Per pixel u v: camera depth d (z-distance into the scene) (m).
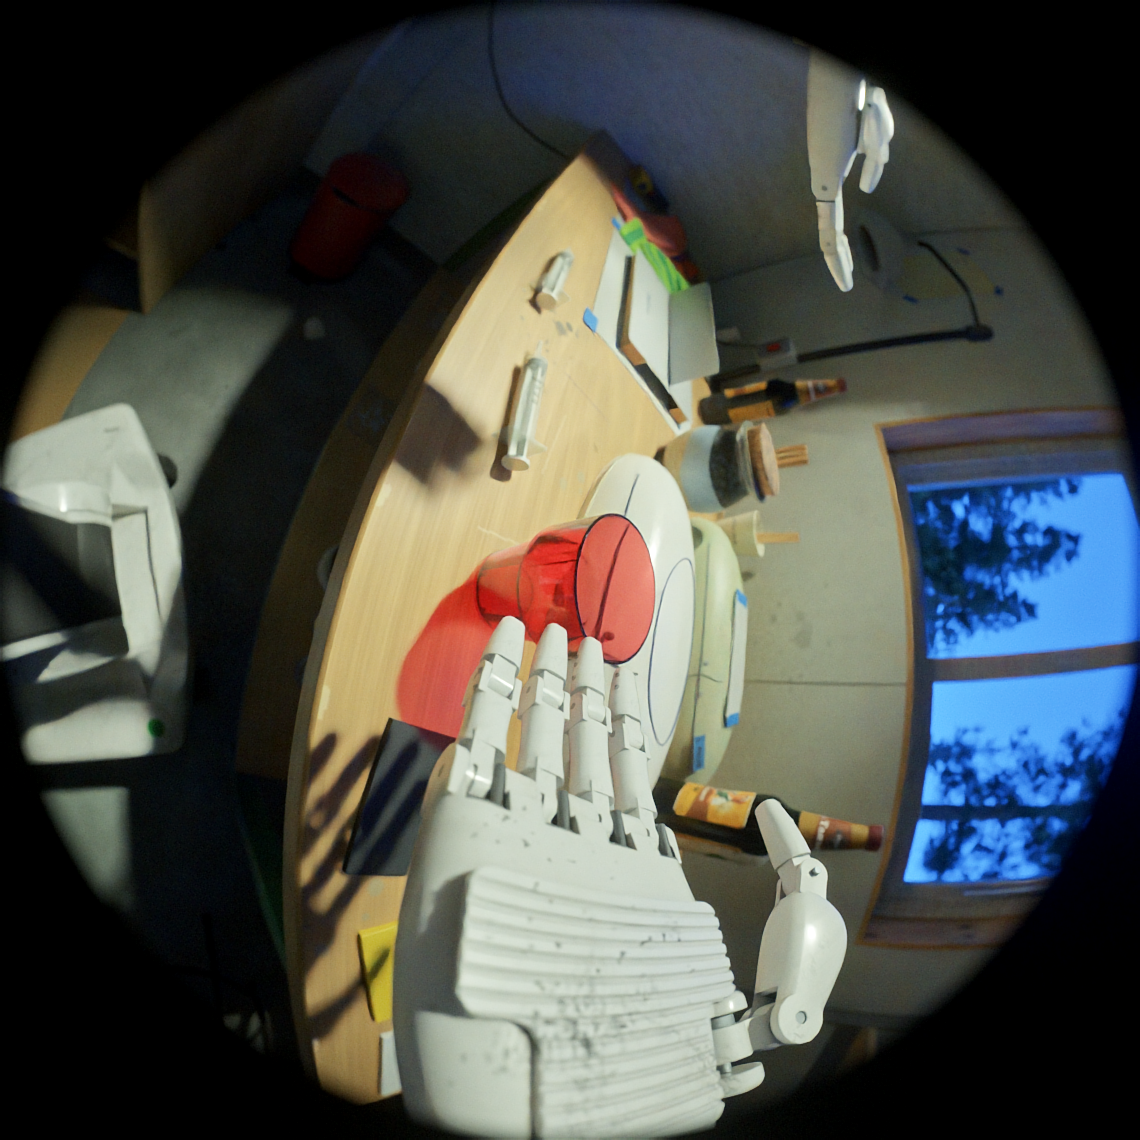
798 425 0.665
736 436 0.413
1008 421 0.373
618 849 0.080
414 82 0.394
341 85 0.330
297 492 0.823
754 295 0.847
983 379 0.402
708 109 0.441
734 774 0.536
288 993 0.469
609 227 0.450
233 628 0.676
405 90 0.414
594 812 0.092
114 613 0.221
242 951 0.439
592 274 0.391
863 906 0.311
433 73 0.377
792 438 0.667
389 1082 0.092
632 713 0.147
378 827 0.165
